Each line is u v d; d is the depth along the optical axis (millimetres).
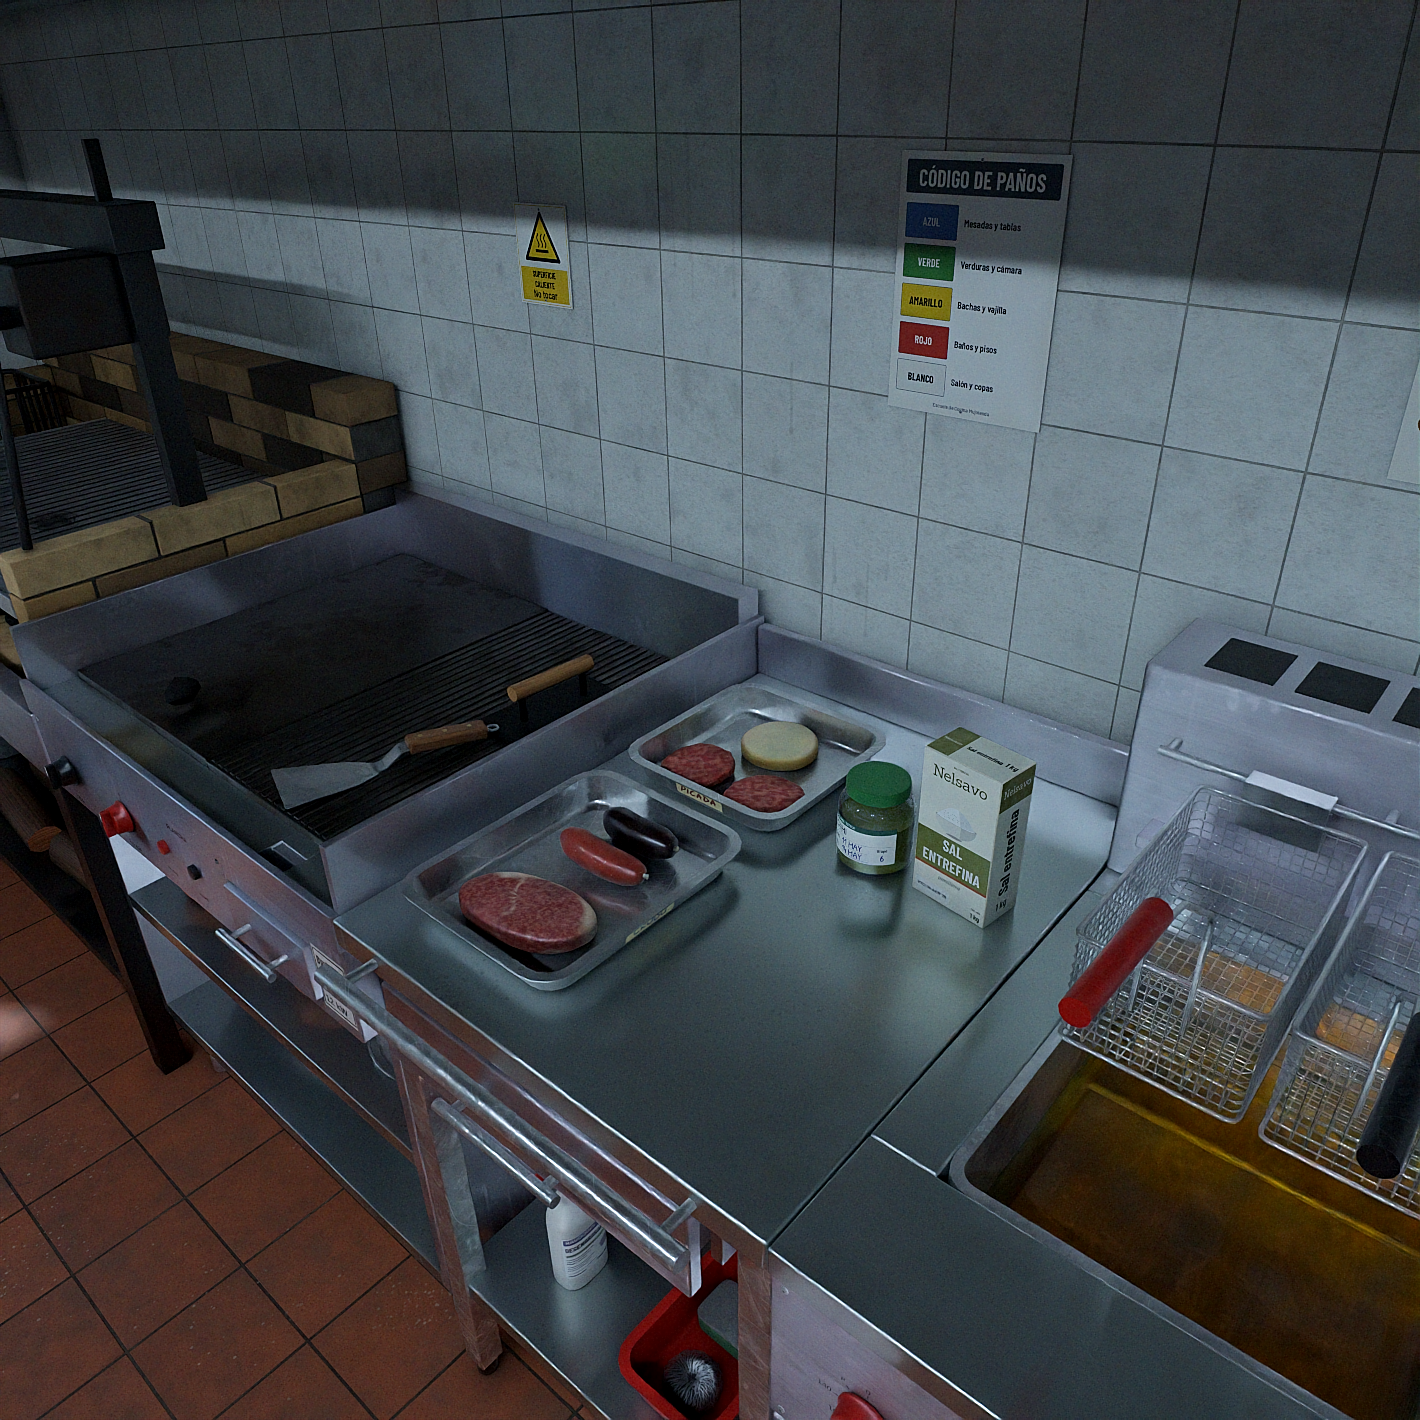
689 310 1589
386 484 2176
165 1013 2165
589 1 1494
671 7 1415
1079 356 1245
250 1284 1818
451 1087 1048
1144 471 1247
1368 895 968
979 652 1488
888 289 1369
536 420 1902
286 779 1495
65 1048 2277
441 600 2028
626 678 1751
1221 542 1220
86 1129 2096
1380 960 1118
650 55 1464
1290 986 875
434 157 1816
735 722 1604
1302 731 1082
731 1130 984
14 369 2832
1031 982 1136
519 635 1901
